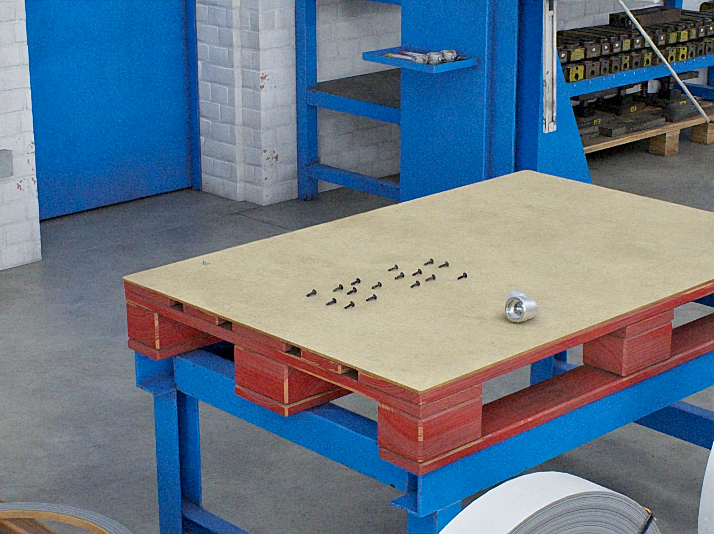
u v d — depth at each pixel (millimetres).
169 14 6087
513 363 2589
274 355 2698
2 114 5207
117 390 4305
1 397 4259
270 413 2826
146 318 2967
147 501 3654
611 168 6670
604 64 6269
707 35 6691
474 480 2602
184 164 6303
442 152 5242
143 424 4082
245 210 6052
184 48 6174
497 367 2561
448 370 2524
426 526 2578
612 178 6508
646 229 3289
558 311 2796
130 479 3767
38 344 4649
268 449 3932
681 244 3186
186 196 6248
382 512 3598
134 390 4305
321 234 3258
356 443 2665
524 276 2988
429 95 5230
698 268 3033
